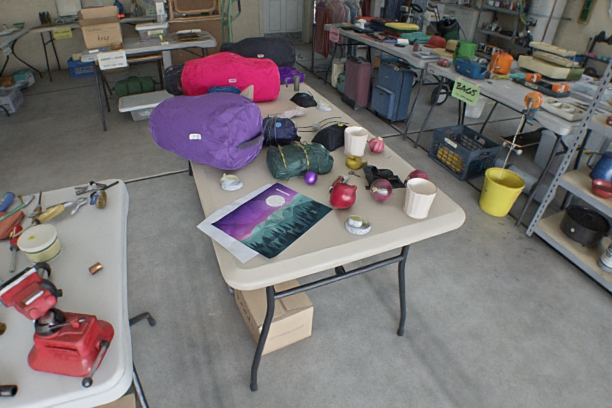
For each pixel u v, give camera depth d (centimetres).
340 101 382.7
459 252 191.8
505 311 157.8
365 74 338.5
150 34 315.4
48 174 250.9
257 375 132.7
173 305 159.0
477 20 598.9
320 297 166.0
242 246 87.8
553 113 176.6
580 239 177.5
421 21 403.0
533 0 483.3
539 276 176.0
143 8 511.3
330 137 129.1
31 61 488.7
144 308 156.6
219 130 104.6
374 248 90.2
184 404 121.6
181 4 339.9
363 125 330.6
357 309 160.3
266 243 88.9
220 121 104.3
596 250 178.6
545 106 180.0
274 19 610.6
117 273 78.7
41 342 55.7
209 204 102.9
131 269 176.1
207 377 131.0
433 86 448.6
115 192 105.8
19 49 473.0
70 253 83.3
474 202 232.2
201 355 138.8
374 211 100.8
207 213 100.2
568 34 490.5
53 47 477.3
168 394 124.3
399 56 281.1
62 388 55.6
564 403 120.2
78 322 56.5
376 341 146.2
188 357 137.7
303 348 143.3
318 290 169.5
